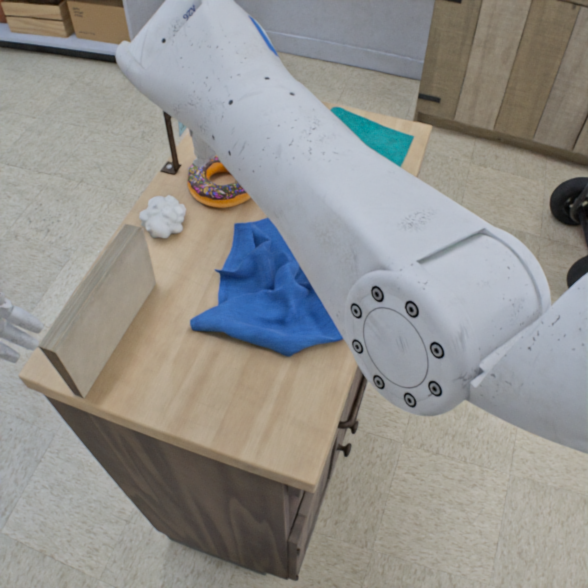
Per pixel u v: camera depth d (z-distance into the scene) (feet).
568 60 6.139
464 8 6.108
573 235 6.595
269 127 1.167
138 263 2.151
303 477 1.910
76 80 8.351
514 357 0.819
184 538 4.080
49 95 8.127
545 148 7.388
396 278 0.947
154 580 4.326
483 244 1.039
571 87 6.385
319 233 1.086
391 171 1.118
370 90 8.204
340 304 1.103
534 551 4.485
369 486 4.831
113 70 8.498
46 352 1.809
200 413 2.042
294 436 1.998
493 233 1.057
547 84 6.475
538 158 7.409
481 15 6.103
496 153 7.435
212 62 1.259
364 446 5.047
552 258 6.373
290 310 2.229
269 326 2.242
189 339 2.223
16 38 8.540
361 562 4.451
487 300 0.952
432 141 7.537
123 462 2.765
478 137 7.623
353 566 4.432
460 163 7.289
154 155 7.286
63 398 2.108
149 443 2.314
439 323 0.900
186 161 2.830
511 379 0.827
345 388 2.111
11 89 8.254
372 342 1.051
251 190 1.232
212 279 2.397
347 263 1.044
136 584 4.300
